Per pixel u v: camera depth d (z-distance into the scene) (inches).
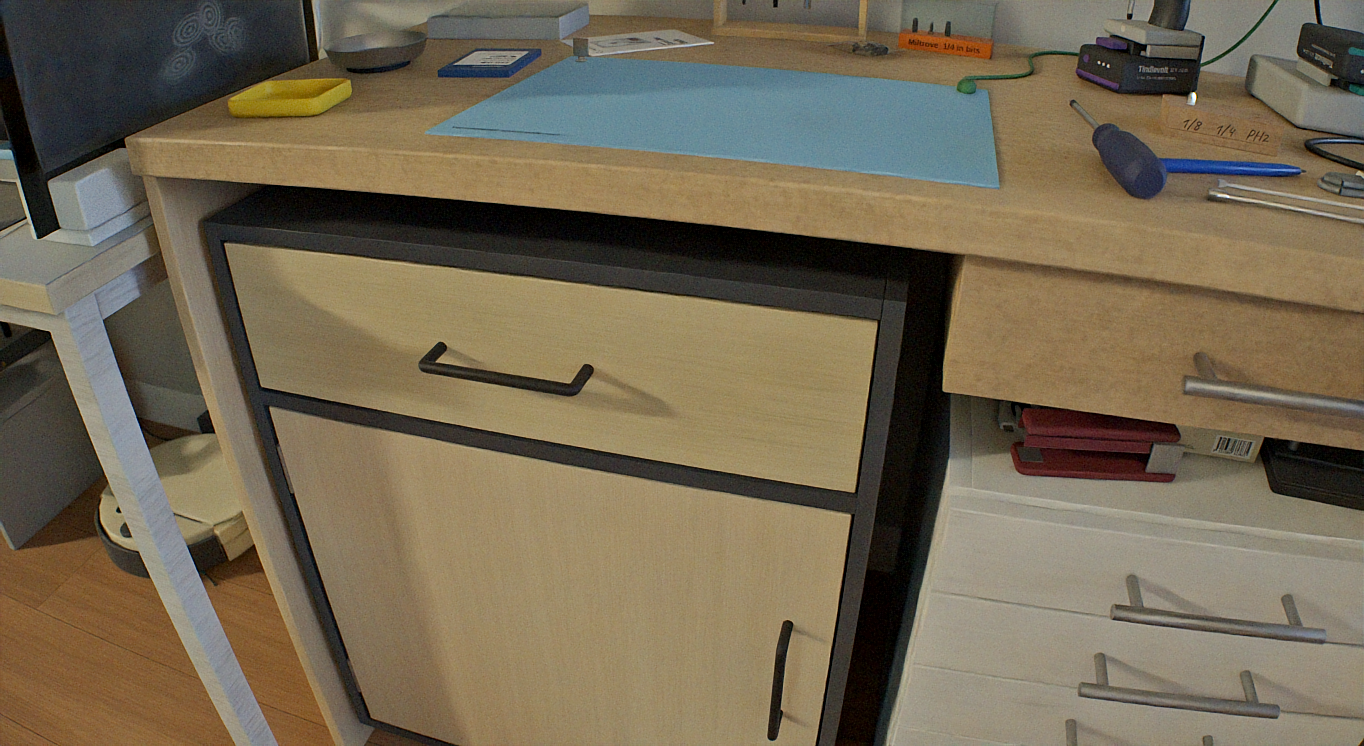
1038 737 28.27
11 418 52.73
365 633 37.43
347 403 30.41
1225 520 23.37
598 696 35.04
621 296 25.26
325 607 37.24
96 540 55.40
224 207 29.58
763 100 27.06
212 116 26.85
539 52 33.17
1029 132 25.13
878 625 51.45
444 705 38.65
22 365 57.28
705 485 27.84
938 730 29.24
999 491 24.76
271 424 32.28
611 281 25.02
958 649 27.07
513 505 30.63
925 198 19.95
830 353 24.42
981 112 26.62
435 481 31.11
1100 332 21.14
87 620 48.96
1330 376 19.92
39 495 55.63
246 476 32.62
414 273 26.77
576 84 28.80
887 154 22.46
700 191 21.27
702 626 31.24
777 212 21.03
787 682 31.65
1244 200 20.30
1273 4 31.05
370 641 37.64
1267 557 22.51
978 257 21.07
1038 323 21.48
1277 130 24.17
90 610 49.72
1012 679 27.27
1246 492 24.44
